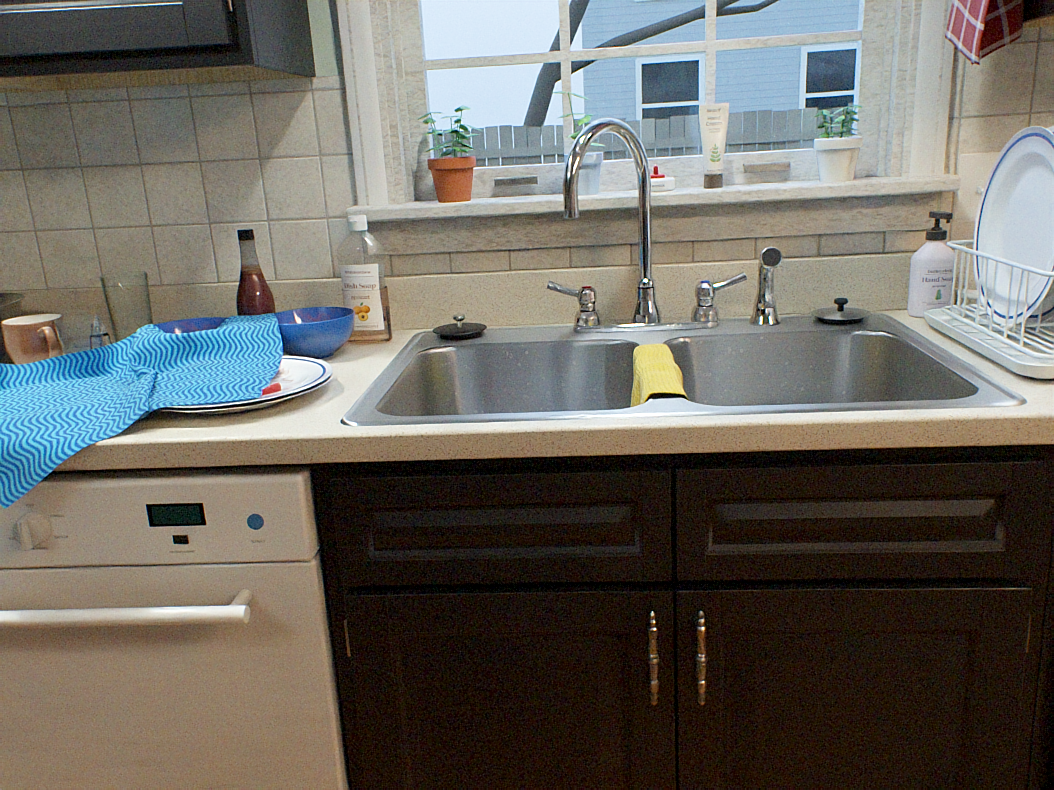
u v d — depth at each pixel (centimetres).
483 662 119.7
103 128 164.8
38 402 124.6
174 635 122.0
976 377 118.1
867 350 148.5
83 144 165.9
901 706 117.1
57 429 116.4
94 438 113.5
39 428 116.1
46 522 117.3
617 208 156.8
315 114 161.6
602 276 164.2
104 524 117.4
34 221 170.5
